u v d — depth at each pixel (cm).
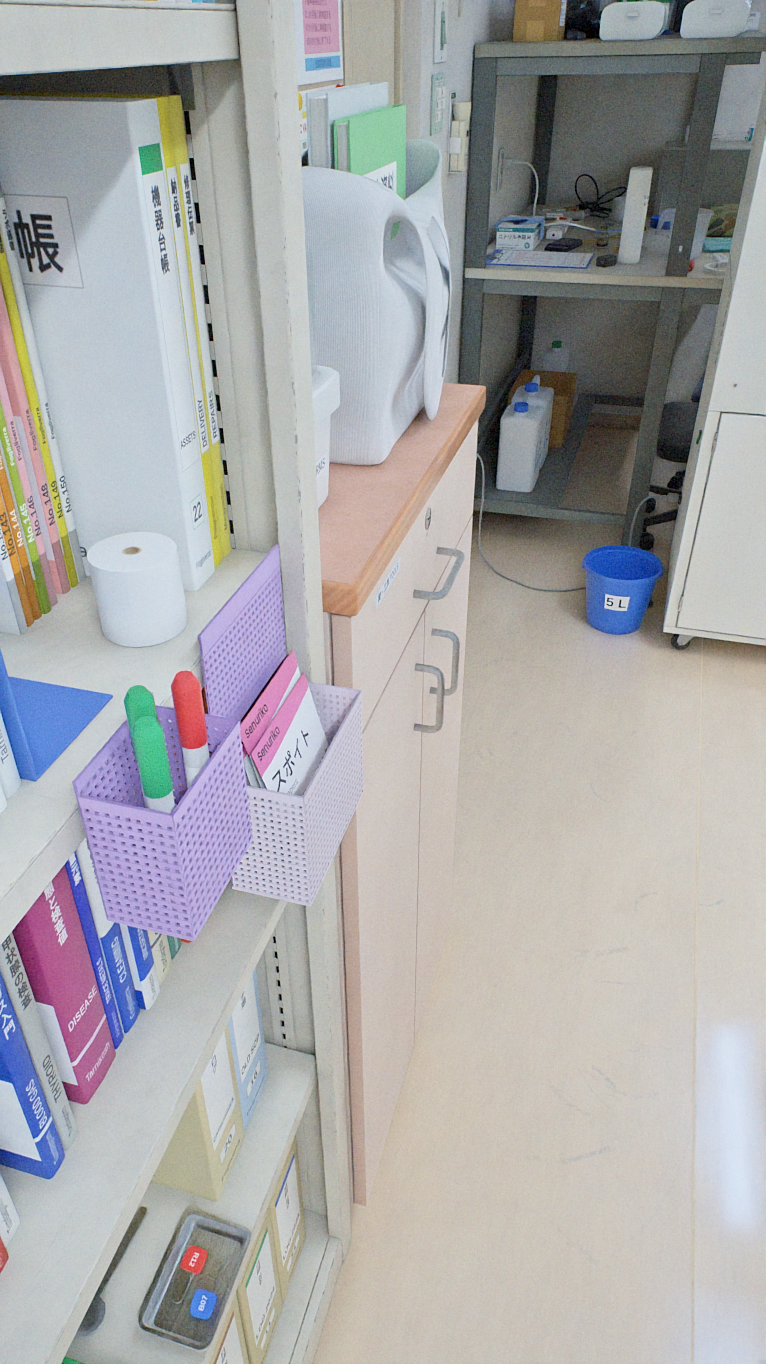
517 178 348.9
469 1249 140.1
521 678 262.3
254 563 73.5
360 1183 134.8
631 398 412.1
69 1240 63.4
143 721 48.1
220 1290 92.5
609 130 366.3
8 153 55.9
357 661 85.2
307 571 73.4
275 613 73.2
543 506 320.0
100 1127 69.7
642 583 267.7
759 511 240.0
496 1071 163.4
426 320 96.7
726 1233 141.8
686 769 229.2
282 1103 108.4
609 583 269.8
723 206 328.6
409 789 119.5
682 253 265.2
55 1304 60.4
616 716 247.2
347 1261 138.9
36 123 54.5
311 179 88.8
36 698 58.4
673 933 187.8
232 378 68.0
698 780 225.8
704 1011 173.0
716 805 218.5
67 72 60.2
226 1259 94.7
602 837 210.2
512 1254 139.5
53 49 39.7
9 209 57.8
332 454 100.2
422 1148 152.4
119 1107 71.0
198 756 54.0
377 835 105.3
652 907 193.4
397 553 93.4
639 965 181.5
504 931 188.5
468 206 274.5
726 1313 133.3
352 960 107.1
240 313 65.4
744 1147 152.4
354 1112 124.9
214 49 52.3
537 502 321.8
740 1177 148.5
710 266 276.4
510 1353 129.5
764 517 240.5
